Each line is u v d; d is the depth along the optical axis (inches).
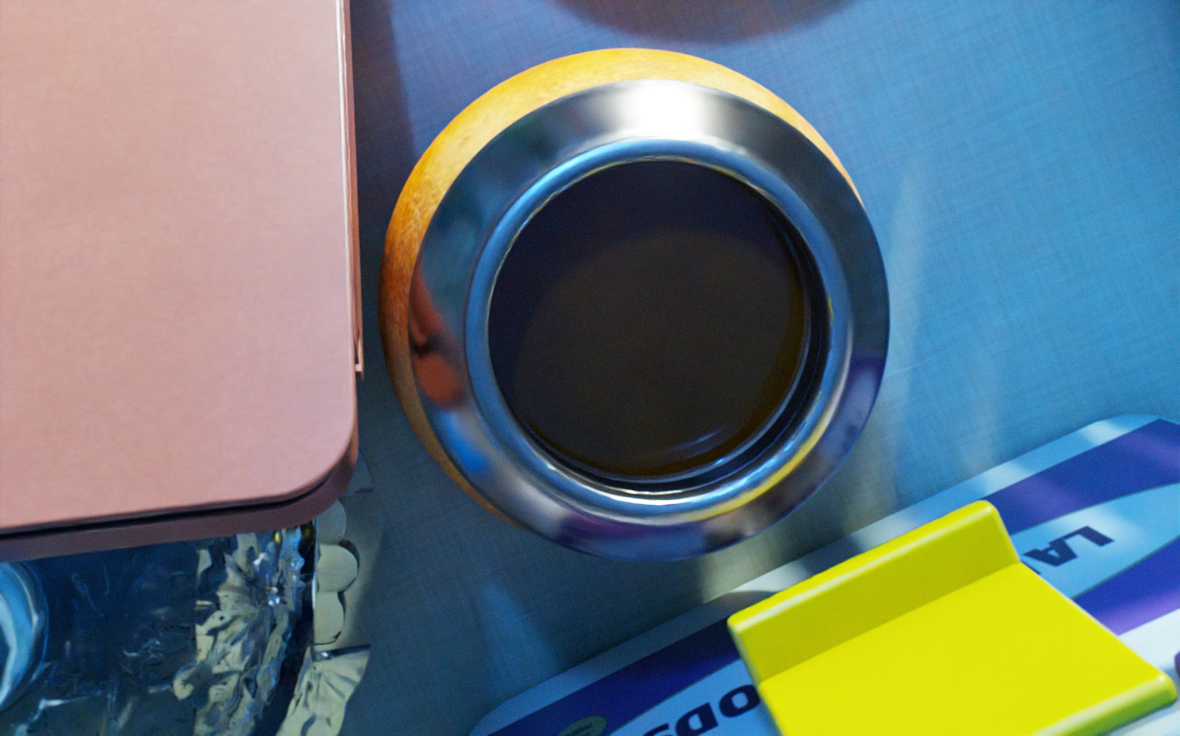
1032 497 10.01
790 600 7.71
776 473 7.77
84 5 8.83
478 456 7.87
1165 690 6.23
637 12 10.78
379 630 10.99
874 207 11.01
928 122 10.99
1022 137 11.05
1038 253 11.13
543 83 8.45
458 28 10.70
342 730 11.03
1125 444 10.24
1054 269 11.14
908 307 11.09
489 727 10.55
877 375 8.11
